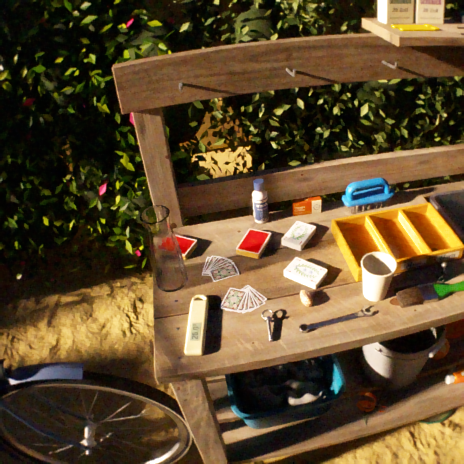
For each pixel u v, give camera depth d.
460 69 1.038
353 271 1.020
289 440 1.284
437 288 0.945
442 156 1.286
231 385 1.307
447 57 1.013
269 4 1.909
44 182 2.046
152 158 1.099
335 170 1.258
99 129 1.848
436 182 2.521
